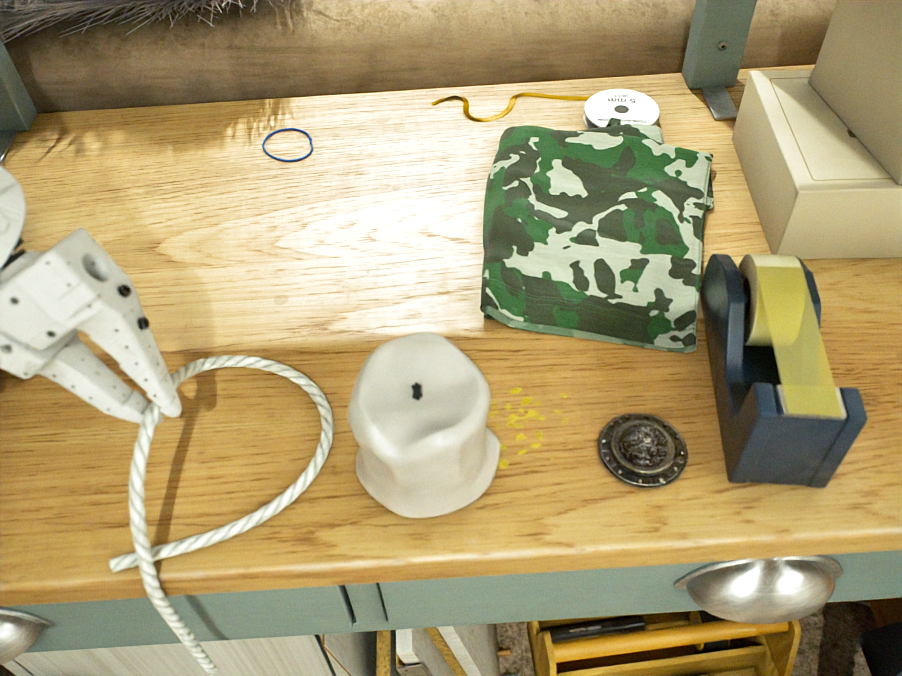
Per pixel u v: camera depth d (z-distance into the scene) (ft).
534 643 3.495
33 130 2.252
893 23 1.587
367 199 1.999
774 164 1.781
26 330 1.203
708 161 1.987
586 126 2.154
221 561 1.389
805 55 2.384
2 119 2.214
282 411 1.590
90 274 1.267
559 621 3.687
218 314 1.767
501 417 1.559
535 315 1.708
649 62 2.375
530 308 1.718
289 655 2.901
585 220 1.874
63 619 1.643
